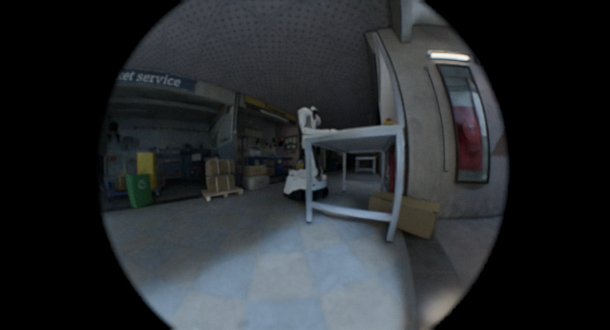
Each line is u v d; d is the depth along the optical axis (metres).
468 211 0.422
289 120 3.860
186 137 3.346
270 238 0.750
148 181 0.886
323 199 1.653
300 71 1.790
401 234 0.631
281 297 0.313
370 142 1.067
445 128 0.582
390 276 0.338
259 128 4.372
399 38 0.596
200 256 0.445
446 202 0.605
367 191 1.944
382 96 1.157
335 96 2.691
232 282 0.346
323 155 6.703
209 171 1.558
